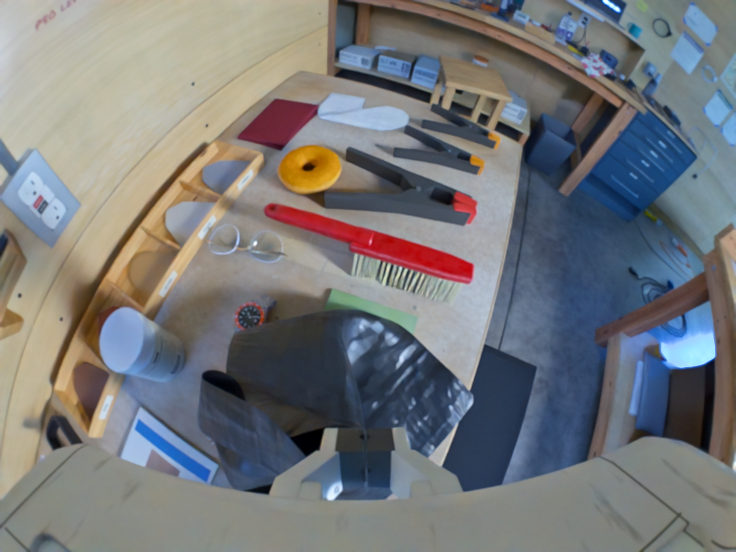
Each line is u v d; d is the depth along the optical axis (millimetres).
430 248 369
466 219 443
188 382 327
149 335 257
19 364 201
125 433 283
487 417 1135
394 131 543
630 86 980
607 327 1262
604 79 938
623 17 819
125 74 235
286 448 125
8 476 127
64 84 150
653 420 897
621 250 1640
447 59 1138
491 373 1213
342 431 100
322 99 571
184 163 456
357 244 359
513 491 54
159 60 274
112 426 281
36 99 121
